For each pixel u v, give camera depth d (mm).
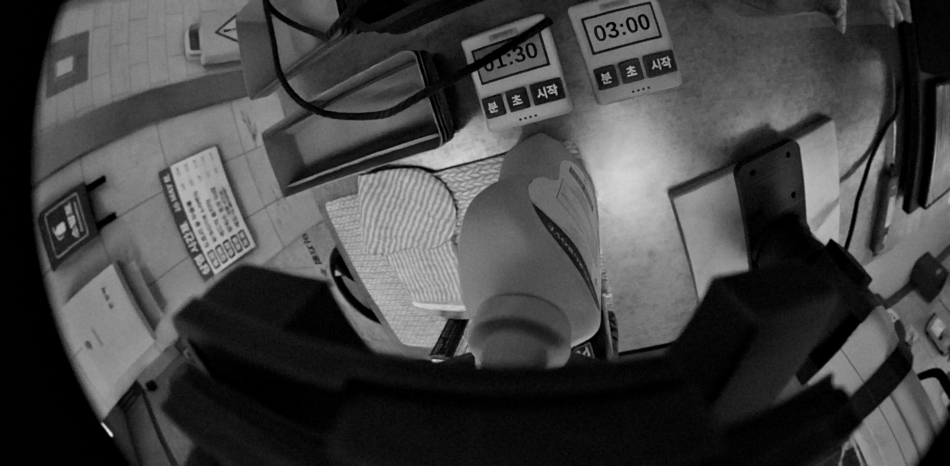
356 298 1016
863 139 197
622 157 256
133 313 294
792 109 212
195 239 680
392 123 257
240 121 988
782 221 222
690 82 226
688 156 245
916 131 147
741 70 213
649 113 240
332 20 236
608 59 217
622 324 312
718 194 237
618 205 269
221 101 884
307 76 281
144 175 498
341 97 224
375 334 1794
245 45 224
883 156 193
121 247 348
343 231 332
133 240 409
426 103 246
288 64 257
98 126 274
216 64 852
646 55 211
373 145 266
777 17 190
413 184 287
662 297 293
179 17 613
